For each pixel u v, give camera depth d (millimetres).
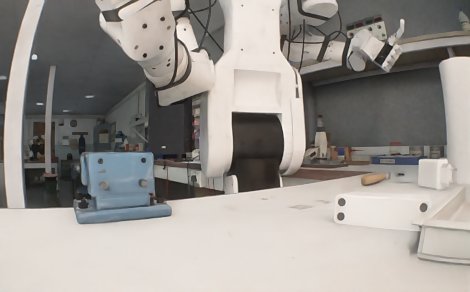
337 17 1753
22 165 940
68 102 6657
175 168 1851
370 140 1621
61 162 8298
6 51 2486
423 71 1271
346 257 151
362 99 1657
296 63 1640
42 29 2301
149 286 121
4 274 92
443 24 1081
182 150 2284
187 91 541
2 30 1891
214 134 562
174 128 2286
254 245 188
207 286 125
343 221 226
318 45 895
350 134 1748
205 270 145
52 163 4581
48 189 3018
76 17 2278
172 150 2287
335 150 1173
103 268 136
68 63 3643
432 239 119
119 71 4471
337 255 157
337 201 232
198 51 582
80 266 133
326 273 132
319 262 149
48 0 1763
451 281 86
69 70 3993
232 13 576
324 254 161
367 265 134
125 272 135
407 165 920
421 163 385
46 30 2360
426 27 1194
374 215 205
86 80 4770
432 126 1255
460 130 357
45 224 207
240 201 364
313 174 913
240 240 200
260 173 603
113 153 248
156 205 274
